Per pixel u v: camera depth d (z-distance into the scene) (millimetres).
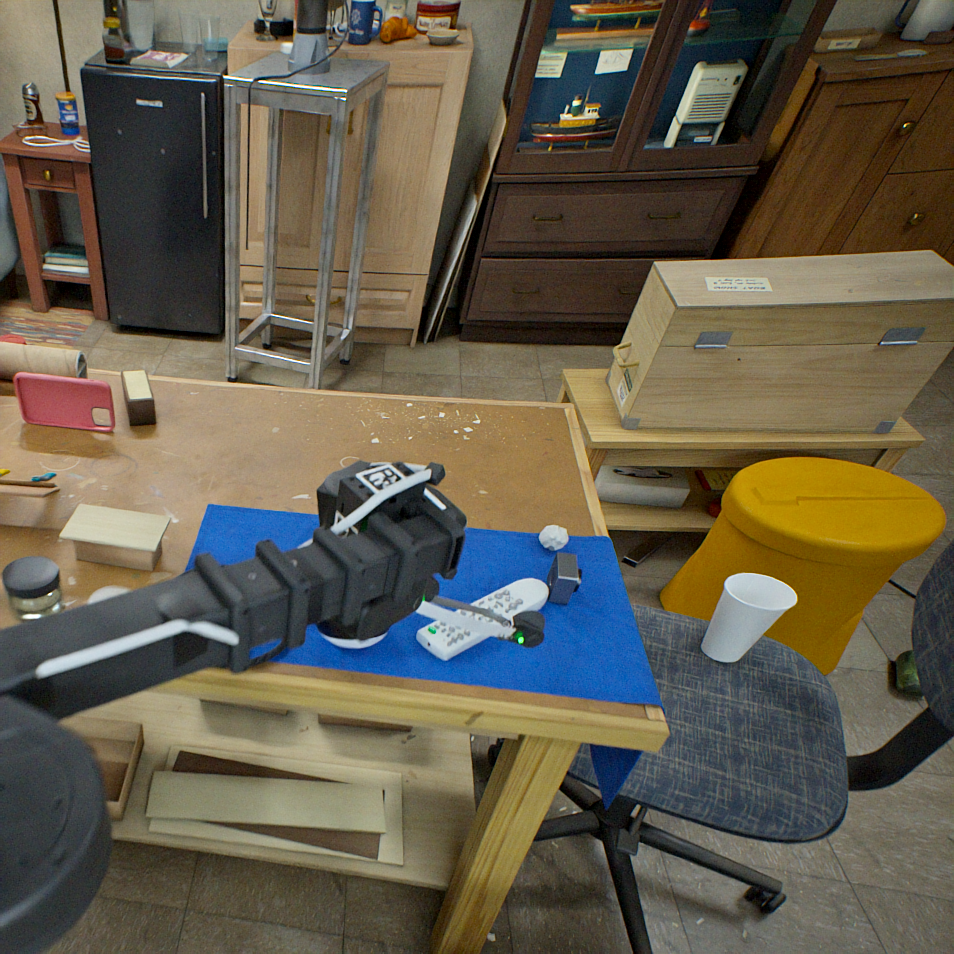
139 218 3097
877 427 1978
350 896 1531
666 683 1312
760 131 2799
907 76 2677
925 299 1797
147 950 1451
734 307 1830
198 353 3305
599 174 2905
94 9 3178
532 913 1517
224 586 463
